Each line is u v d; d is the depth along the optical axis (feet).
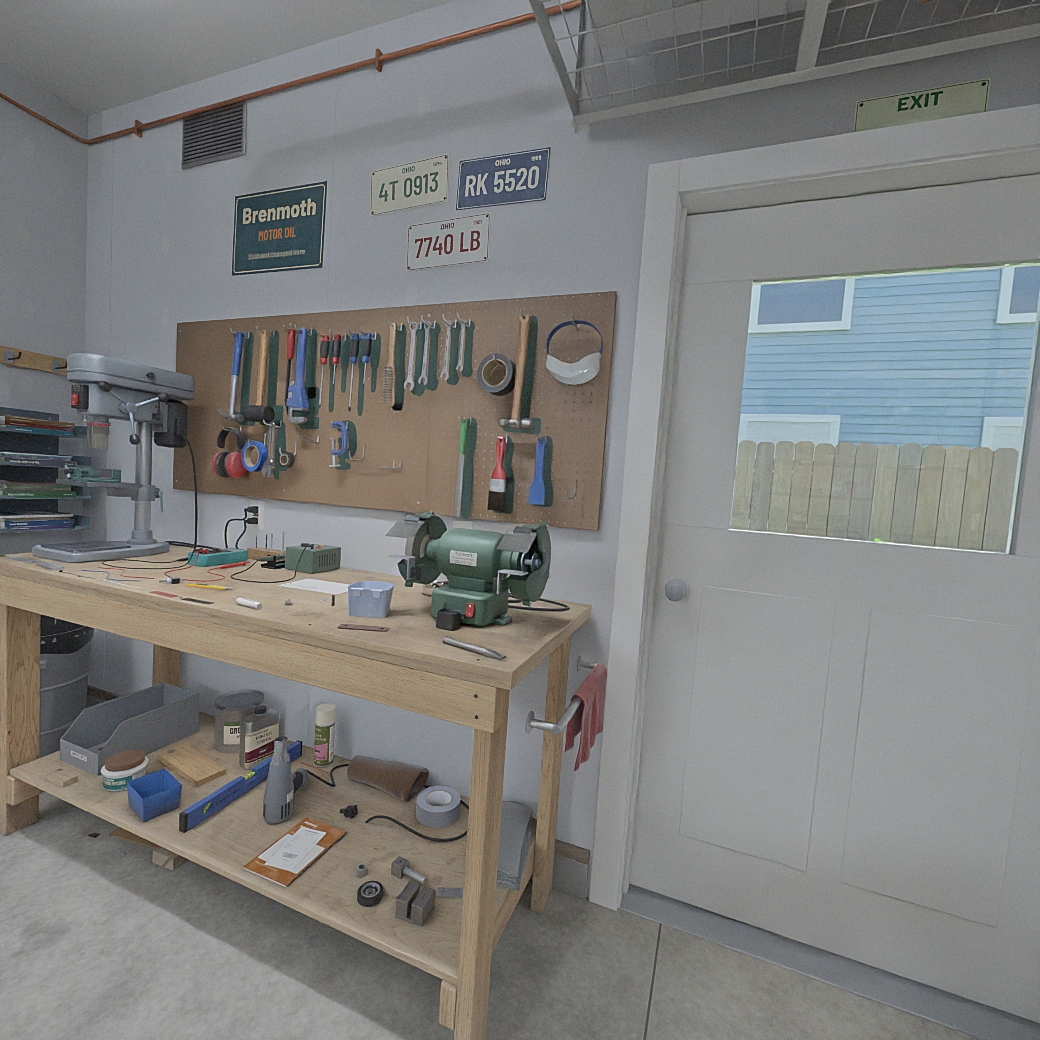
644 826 5.204
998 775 4.132
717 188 4.451
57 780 5.155
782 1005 4.149
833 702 4.553
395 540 5.807
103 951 4.208
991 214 4.037
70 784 5.186
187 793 5.175
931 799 4.302
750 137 4.357
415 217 5.570
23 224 6.938
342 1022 3.793
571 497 4.955
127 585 4.437
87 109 7.375
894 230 4.271
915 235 4.220
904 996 4.281
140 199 7.161
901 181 4.155
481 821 3.303
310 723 6.358
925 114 3.909
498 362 5.012
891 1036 3.961
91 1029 3.629
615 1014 3.988
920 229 4.207
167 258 7.003
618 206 4.778
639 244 4.721
